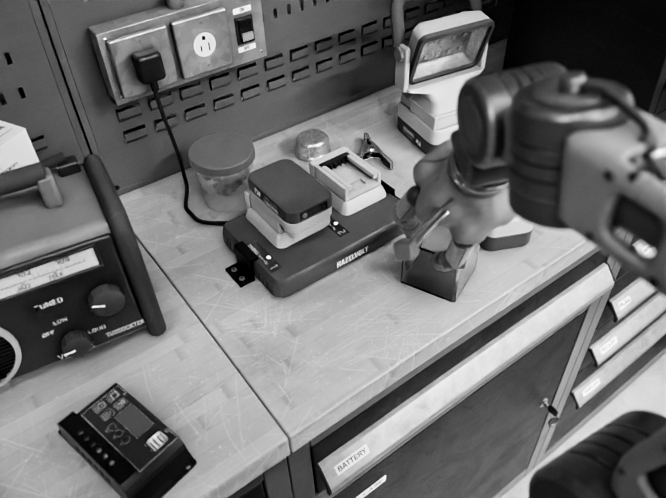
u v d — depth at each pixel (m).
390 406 0.809
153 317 0.733
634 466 0.388
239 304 0.805
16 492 0.623
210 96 0.987
